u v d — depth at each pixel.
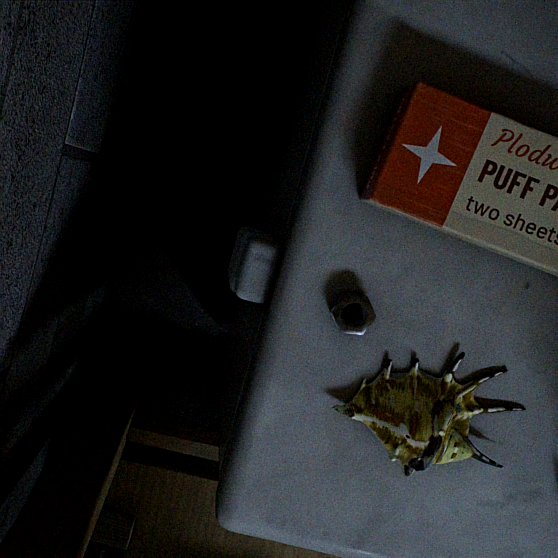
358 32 0.601
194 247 1.454
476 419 0.641
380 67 0.602
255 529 0.639
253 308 0.792
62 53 0.666
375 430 0.614
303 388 0.627
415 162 0.567
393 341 0.628
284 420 0.629
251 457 0.631
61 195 0.809
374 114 0.606
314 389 0.628
